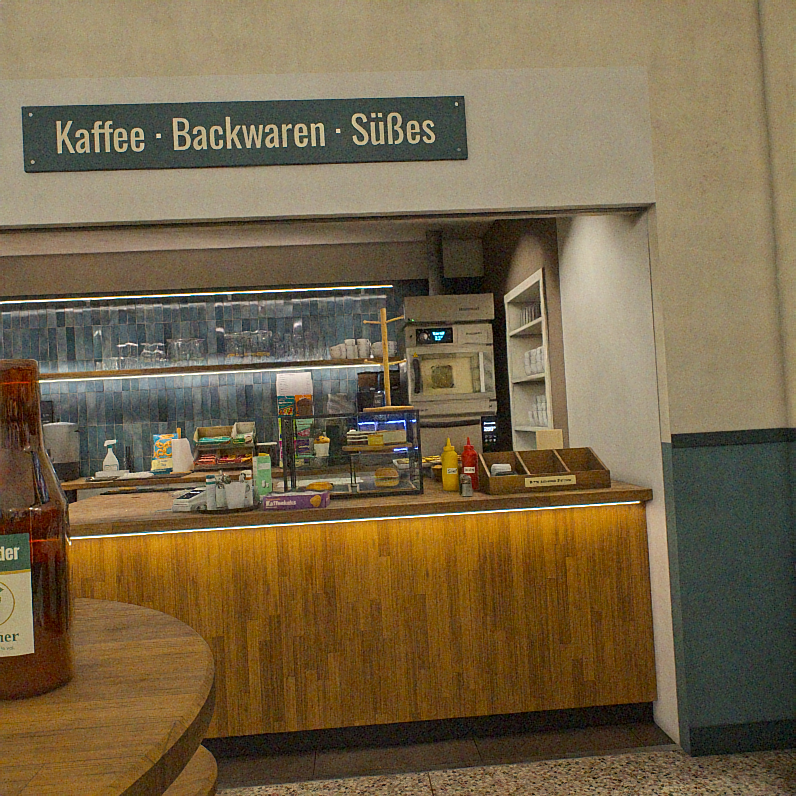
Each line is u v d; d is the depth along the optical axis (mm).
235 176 2418
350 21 2458
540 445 3537
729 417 2509
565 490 2745
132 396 5362
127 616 661
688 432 2498
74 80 2391
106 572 2584
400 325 5163
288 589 2625
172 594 2597
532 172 2486
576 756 2509
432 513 2612
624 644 2701
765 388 2520
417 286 5526
